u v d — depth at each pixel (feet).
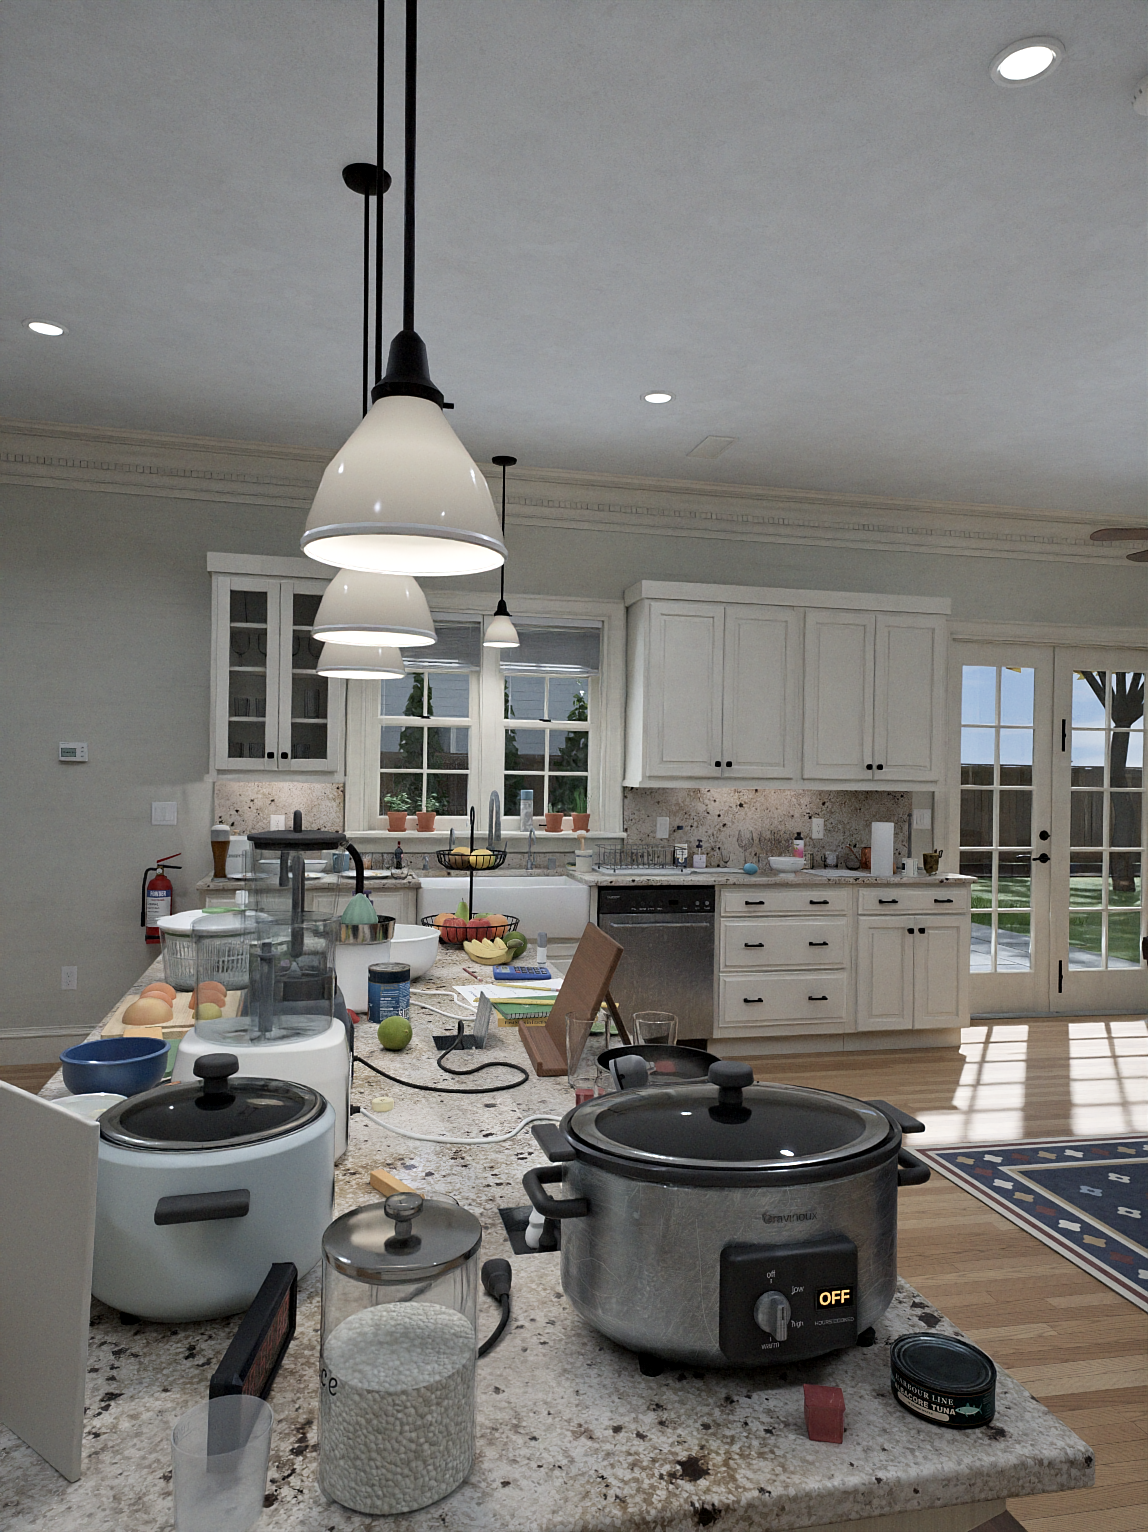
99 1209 3.252
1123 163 8.808
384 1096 5.523
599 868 18.233
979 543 20.435
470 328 12.102
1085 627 20.994
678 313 11.617
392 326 12.097
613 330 12.083
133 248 10.472
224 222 9.921
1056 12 7.125
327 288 11.193
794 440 15.927
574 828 18.525
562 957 16.538
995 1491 2.711
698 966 16.981
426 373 3.924
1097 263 10.464
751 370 13.208
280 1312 3.071
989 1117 14.704
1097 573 21.134
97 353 13.145
